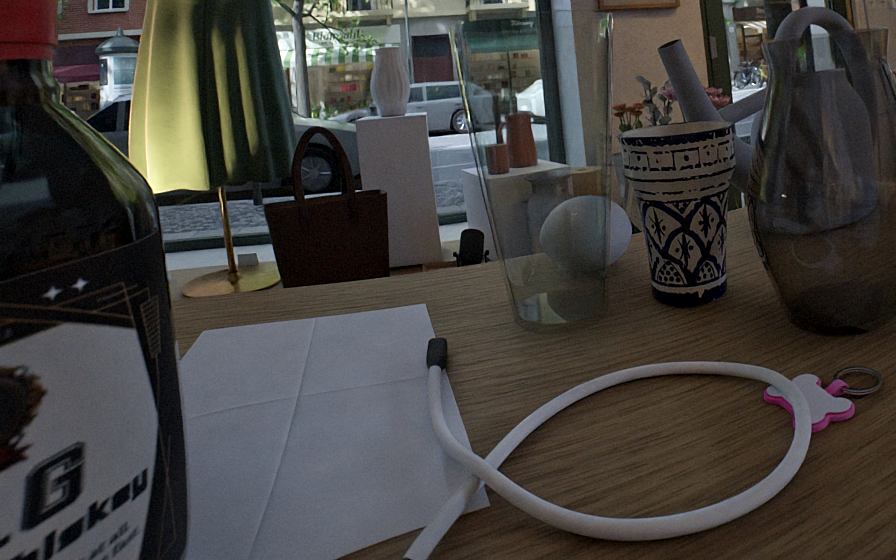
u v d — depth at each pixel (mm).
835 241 434
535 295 398
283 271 1371
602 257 426
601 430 217
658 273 360
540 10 2655
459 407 242
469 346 314
